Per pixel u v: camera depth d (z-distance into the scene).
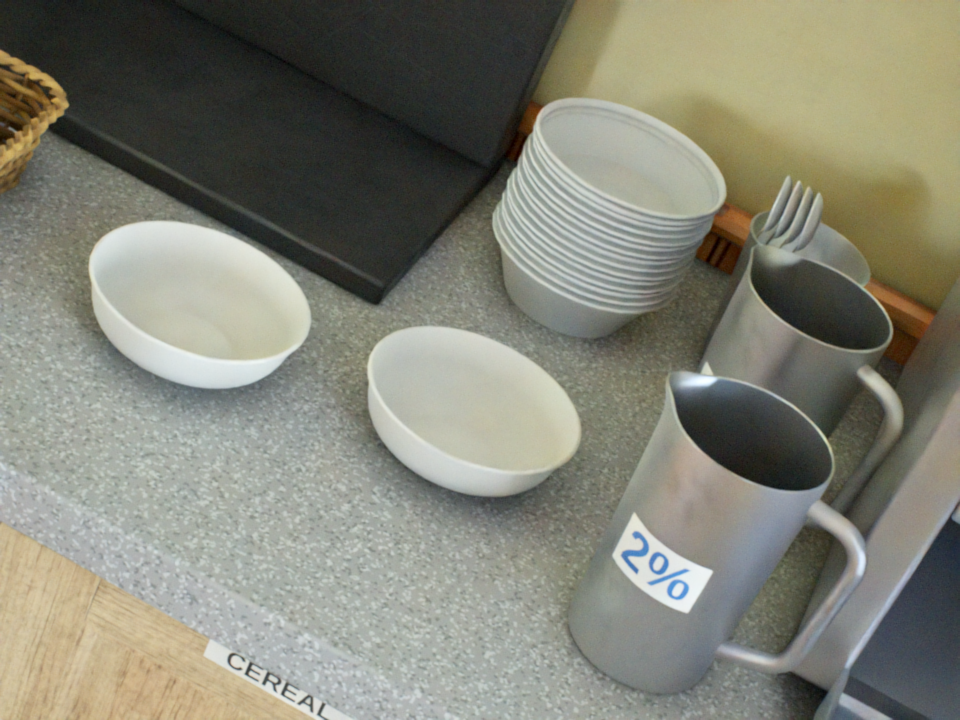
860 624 1.340
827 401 1.416
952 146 1.668
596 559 1.334
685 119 1.732
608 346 1.626
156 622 1.360
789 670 1.312
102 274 1.430
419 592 1.335
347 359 1.497
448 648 1.304
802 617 1.450
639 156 1.645
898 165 1.689
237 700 1.366
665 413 1.279
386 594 1.323
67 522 1.295
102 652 1.397
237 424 1.400
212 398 1.412
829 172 1.711
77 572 1.364
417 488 1.413
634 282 1.566
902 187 1.696
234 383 1.391
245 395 1.426
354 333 1.524
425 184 1.675
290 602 1.287
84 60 1.642
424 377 1.483
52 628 1.392
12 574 1.383
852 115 1.684
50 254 1.472
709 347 1.456
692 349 1.664
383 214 1.620
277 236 1.559
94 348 1.409
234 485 1.352
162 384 1.405
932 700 1.384
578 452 1.507
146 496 1.316
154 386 1.401
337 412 1.447
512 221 1.584
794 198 1.589
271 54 1.745
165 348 1.359
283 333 1.452
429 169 1.695
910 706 1.378
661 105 1.734
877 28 1.648
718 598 1.289
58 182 1.541
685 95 1.723
